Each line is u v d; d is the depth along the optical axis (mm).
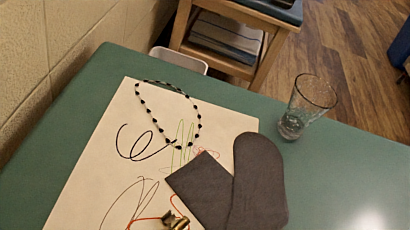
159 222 414
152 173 472
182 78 661
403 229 495
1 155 458
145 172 470
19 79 454
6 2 361
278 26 1184
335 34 2515
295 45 2162
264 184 504
